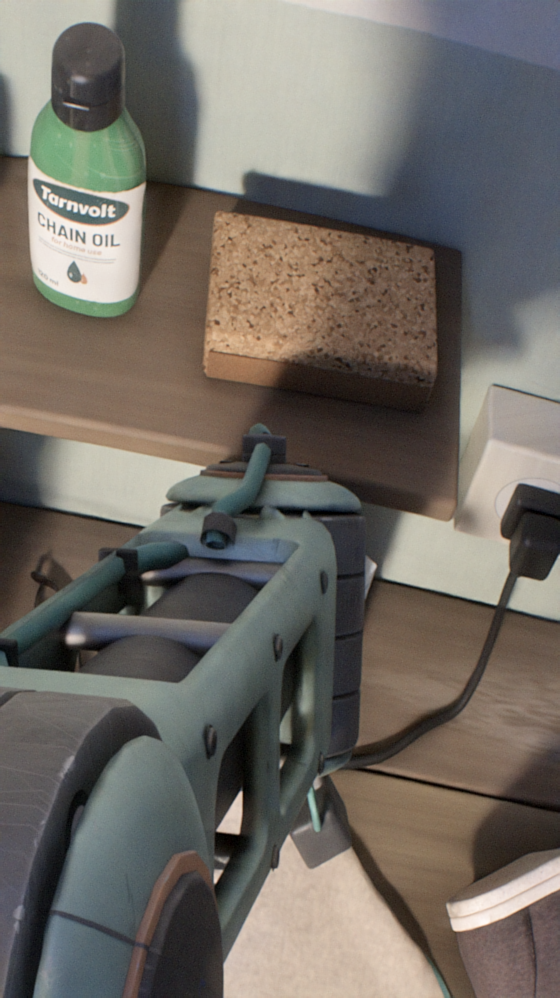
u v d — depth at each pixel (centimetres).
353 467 59.1
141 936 19.0
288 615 34.5
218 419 59.9
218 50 57.0
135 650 32.6
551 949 75.3
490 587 88.1
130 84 59.9
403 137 58.6
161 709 26.0
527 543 71.0
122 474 87.0
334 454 59.3
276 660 32.9
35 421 60.4
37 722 19.8
